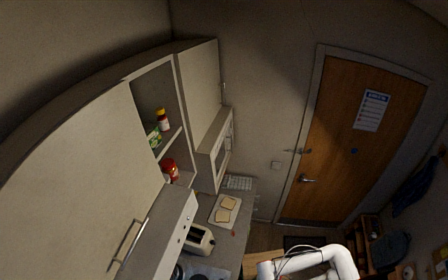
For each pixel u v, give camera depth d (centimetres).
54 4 23.9
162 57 50.7
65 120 21.9
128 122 38.3
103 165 31.7
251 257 108.1
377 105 88.2
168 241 42.7
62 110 25.6
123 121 36.6
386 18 54.5
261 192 174.3
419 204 91.2
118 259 32.9
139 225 45.0
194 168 90.1
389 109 86.7
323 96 98.1
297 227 203.9
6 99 19.3
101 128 30.3
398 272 72.5
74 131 23.8
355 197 147.7
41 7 20.0
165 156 89.6
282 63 92.7
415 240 82.3
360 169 124.8
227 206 134.8
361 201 148.5
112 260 32.7
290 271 63.1
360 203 149.7
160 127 67.8
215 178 102.1
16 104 23.1
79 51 41.1
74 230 23.2
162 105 68.3
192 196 57.2
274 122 119.7
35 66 26.5
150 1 67.0
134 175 42.5
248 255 109.4
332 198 156.2
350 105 95.7
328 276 60.4
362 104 91.9
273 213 196.2
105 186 32.5
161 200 53.4
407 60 62.7
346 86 89.2
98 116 29.1
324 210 172.0
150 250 40.2
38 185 16.6
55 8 25.0
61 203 21.0
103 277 28.5
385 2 48.8
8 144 17.9
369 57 72.1
